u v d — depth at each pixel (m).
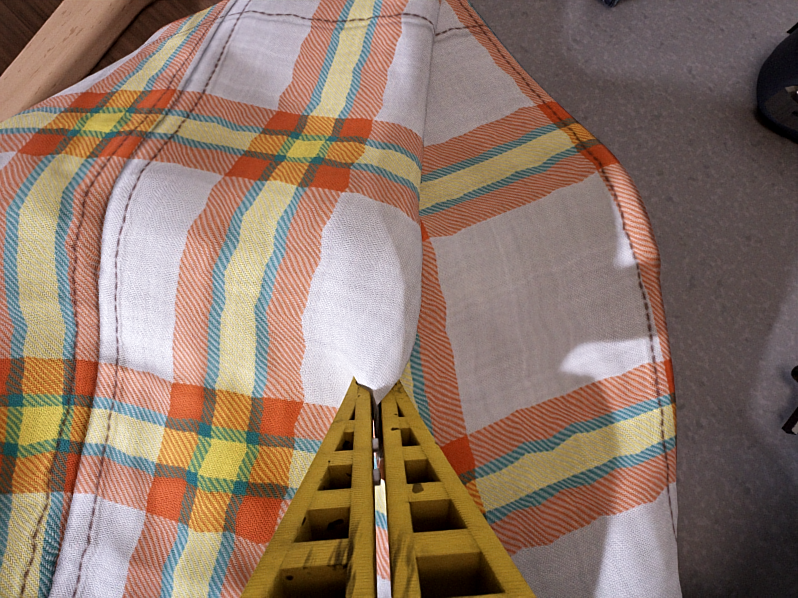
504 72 0.139
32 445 0.102
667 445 0.107
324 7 0.139
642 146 0.139
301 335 0.098
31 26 0.180
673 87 0.146
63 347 0.105
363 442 0.073
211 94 0.125
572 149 0.125
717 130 0.143
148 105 0.123
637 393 0.109
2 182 0.105
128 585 0.095
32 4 0.182
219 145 0.113
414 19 0.128
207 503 0.097
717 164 0.139
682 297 0.127
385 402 0.085
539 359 0.114
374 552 0.056
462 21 0.144
